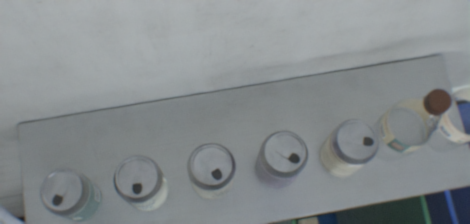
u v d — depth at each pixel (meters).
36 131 0.895
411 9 0.736
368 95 0.917
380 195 0.871
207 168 0.760
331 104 0.912
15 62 0.679
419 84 0.923
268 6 0.655
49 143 0.889
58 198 0.747
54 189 0.750
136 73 0.786
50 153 0.885
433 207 1.317
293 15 0.691
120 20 0.623
